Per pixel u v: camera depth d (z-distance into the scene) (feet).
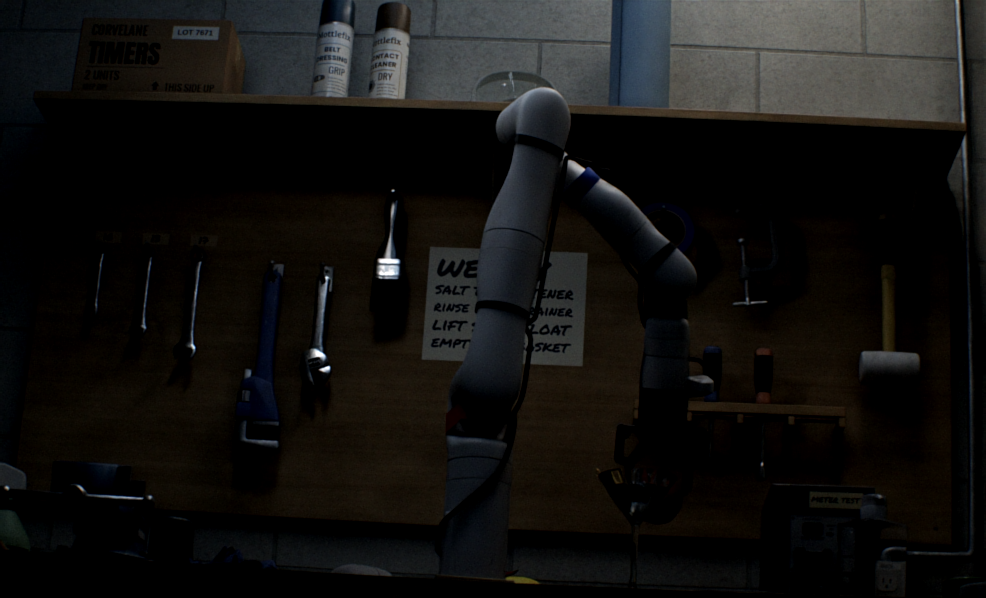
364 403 10.829
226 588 8.246
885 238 10.804
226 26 11.052
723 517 10.495
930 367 10.717
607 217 9.378
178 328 11.041
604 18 11.641
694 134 10.791
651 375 9.454
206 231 11.236
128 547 8.490
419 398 10.822
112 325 11.069
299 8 11.778
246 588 8.242
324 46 11.107
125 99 10.829
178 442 10.809
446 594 8.189
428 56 11.616
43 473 10.787
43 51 11.784
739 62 11.494
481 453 8.678
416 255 11.114
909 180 11.154
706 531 10.474
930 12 11.547
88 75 10.981
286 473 10.715
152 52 11.014
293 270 11.123
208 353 10.979
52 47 11.790
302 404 10.847
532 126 9.196
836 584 9.416
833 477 10.535
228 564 8.463
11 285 11.260
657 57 10.940
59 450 10.829
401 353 10.918
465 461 8.681
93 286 11.015
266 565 8.528
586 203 9.408
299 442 10.772
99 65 11.000
